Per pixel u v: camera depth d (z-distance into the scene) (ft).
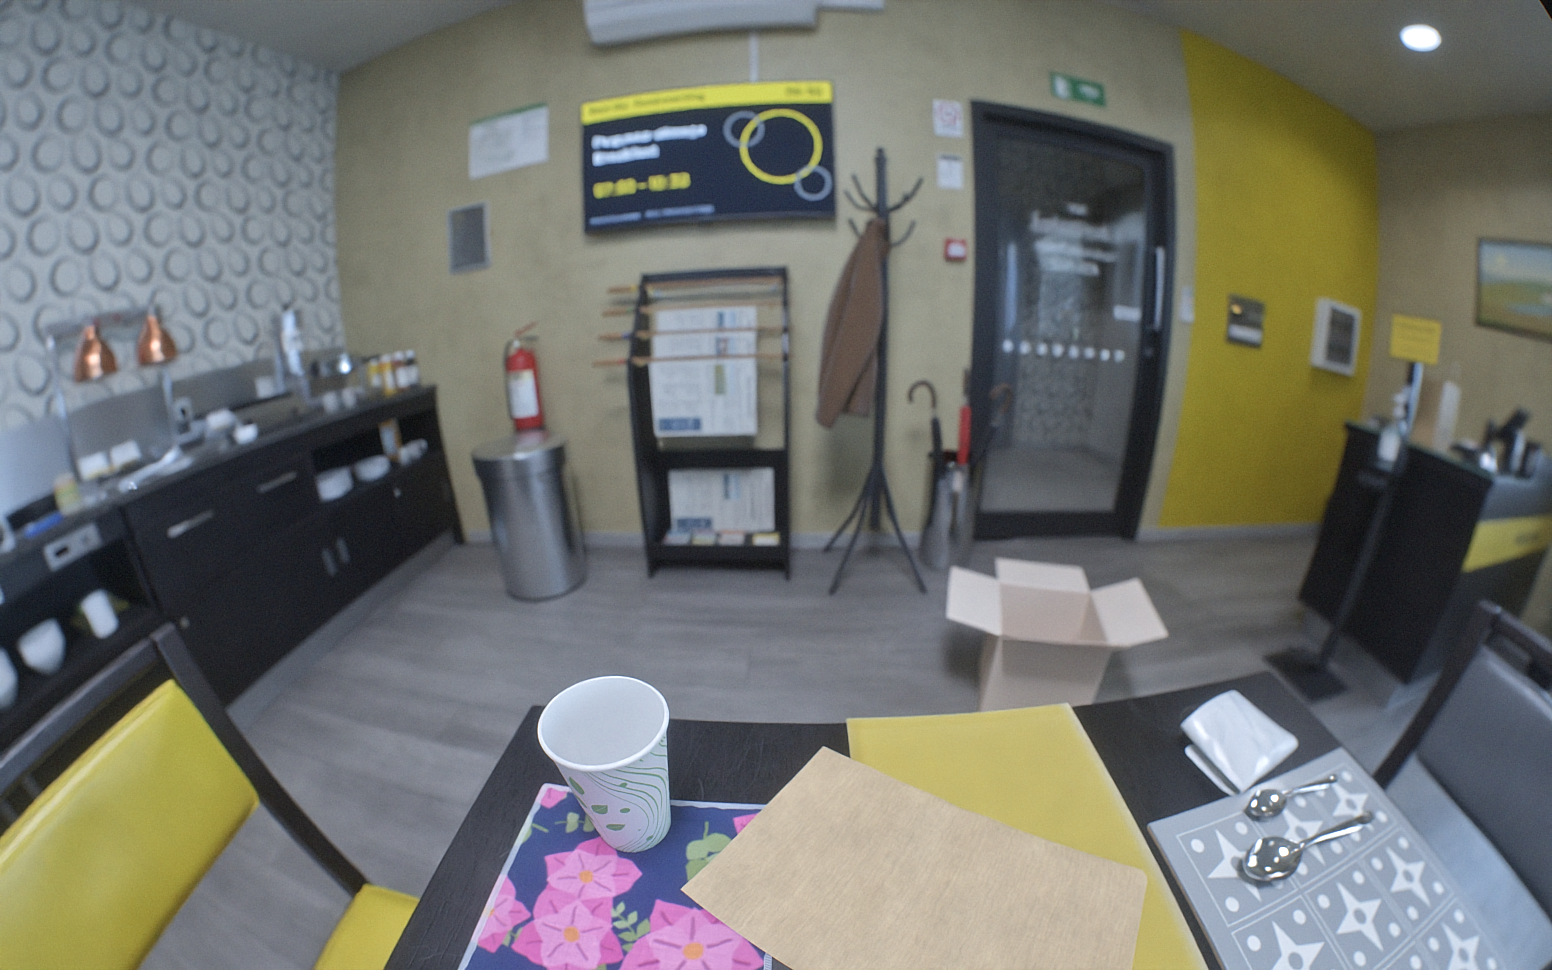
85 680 1.723
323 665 4.798
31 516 1.526
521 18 5.110
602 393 7.317
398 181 6.098
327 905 2.171
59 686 1.421
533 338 6.705
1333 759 0.795
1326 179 4.708
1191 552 7.059
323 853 1.323
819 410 5.770
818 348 6.918
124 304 2.842
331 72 5.048
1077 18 4.626
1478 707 0.615
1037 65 5.066
